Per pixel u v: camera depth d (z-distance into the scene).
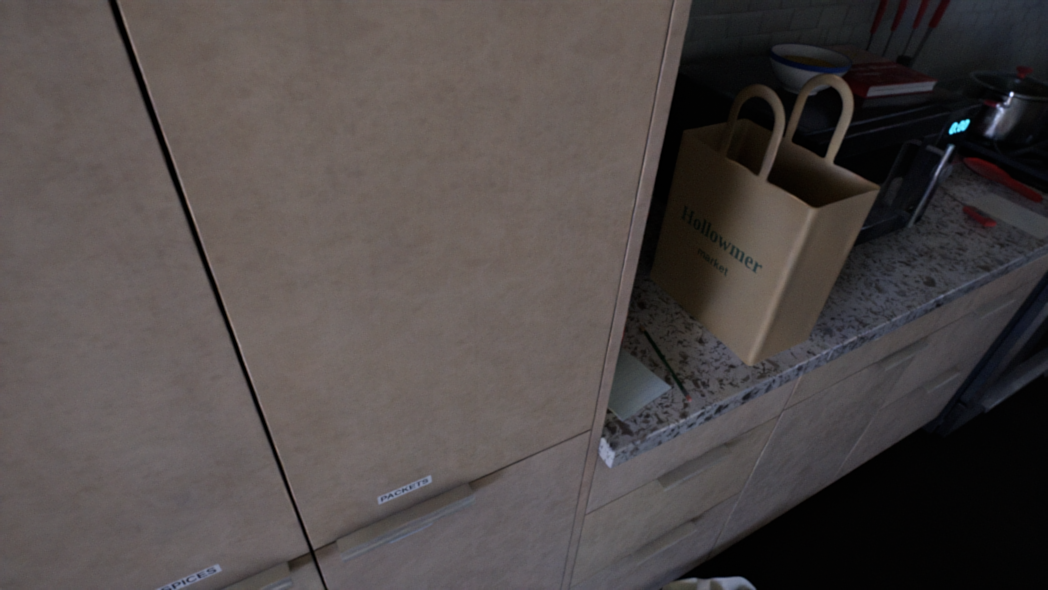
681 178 0.952
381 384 0.533
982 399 1.810
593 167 0.508
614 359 0.707
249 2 0.313
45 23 0.276
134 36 0.296
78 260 0.344
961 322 1.397
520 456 0.729
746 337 0.918
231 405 0.462
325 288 0.443
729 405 0.892
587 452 0.815
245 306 0.418
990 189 1.492
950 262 1.207
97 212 0.335
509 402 0.650
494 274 0.524
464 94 0.408
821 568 1.605
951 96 1.145
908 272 1.168
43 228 0.325
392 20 0.355
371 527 0.651
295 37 0.334
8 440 0.386
